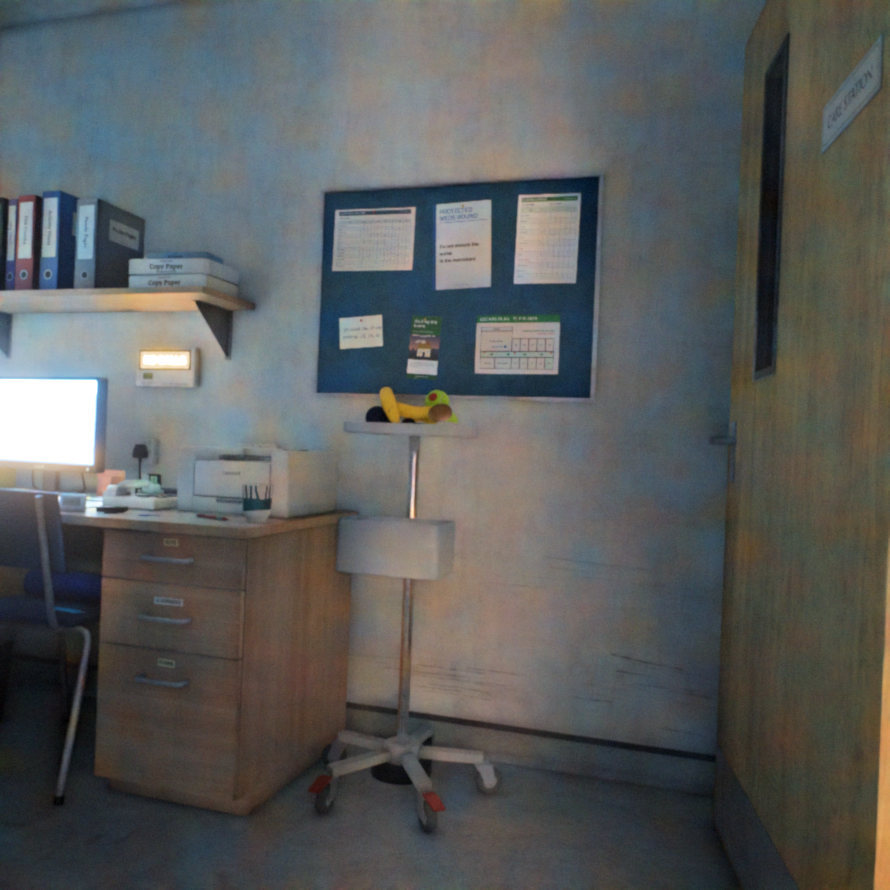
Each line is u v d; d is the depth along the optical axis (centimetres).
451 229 256.5
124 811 207.2
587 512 243.9
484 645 253.2
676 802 226.1
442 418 217.2
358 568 210.5
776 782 156.8
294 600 227.1
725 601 208.6
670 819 215.3
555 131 248.1
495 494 252.6
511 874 184.1
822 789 131.0
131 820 202.5
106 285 271.1
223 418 282.4
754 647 177.5
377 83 266.1
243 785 205.2
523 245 249.4
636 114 240.8
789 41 169.1
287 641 224.2
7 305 290.5
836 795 124.7
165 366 285.3
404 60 263.3
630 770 239.4
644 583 238.7
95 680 297.6
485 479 253.6
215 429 283.3
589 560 243.6
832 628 129.4
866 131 123.5
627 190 241.3
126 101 296.1
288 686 225.8
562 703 245.6
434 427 209.9
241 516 228.6
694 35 236.0
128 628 210.9
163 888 172.7
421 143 261.2
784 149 169.2
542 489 248.2
